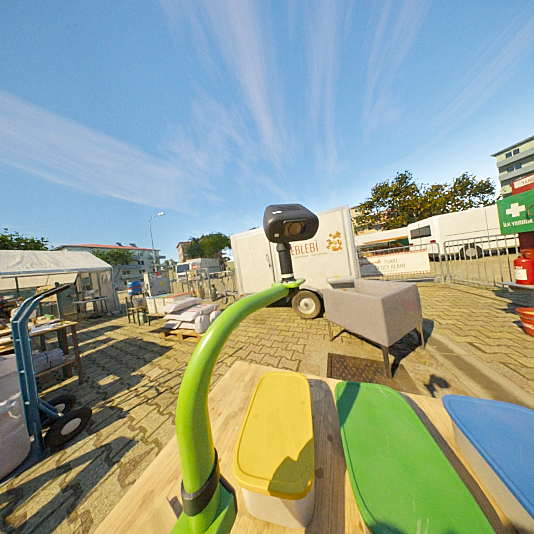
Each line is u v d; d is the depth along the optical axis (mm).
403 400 249
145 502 216
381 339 1098
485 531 131
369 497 157
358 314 1259
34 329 1456
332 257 2308
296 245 2535
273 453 205
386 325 1066
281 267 264
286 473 184
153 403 1178
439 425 256
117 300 5224
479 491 185
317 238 2384
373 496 157
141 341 2442
